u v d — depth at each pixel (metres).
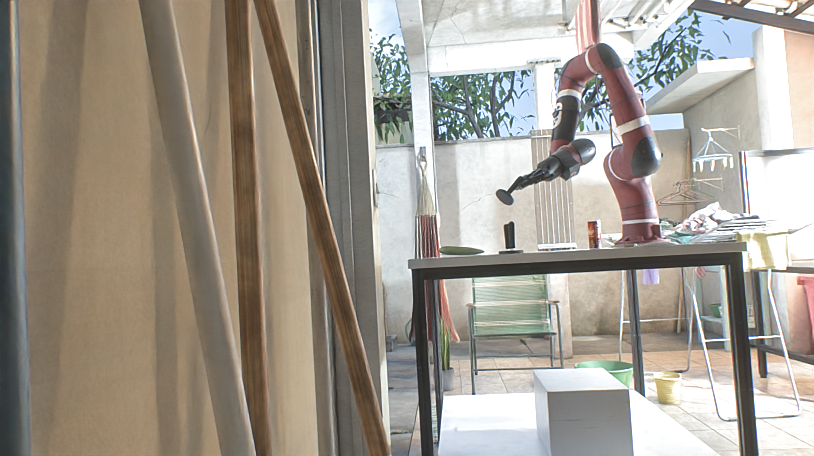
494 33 4.860
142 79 0.464
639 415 2.356
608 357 4.845
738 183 5.172
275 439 0.750
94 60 0.400
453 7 4.305
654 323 6.067
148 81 0.474
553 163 1.957
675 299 6.064
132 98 0.447
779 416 2.978
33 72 0.339
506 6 4.338
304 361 0.919
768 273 3.212
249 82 0.542
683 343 5.323
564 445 1.894
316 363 0.798
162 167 0.489
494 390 3.904
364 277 1.838
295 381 0.860
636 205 2.303
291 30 0.957
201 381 0.541
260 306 0.532
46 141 0.347
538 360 4.881
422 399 1.792
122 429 0.409
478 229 6.237
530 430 2.237
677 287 6.068
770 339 4.770
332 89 1.873
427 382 1.793
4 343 0.243
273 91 0.832
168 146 0.405
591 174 6.182
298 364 0.882
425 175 4.936
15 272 0.248
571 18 4.631
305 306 0.945
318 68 1.841
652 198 2.320
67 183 0.364
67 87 0.370
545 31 4.877
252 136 0.540
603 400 1.890
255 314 0.528
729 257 1.734
